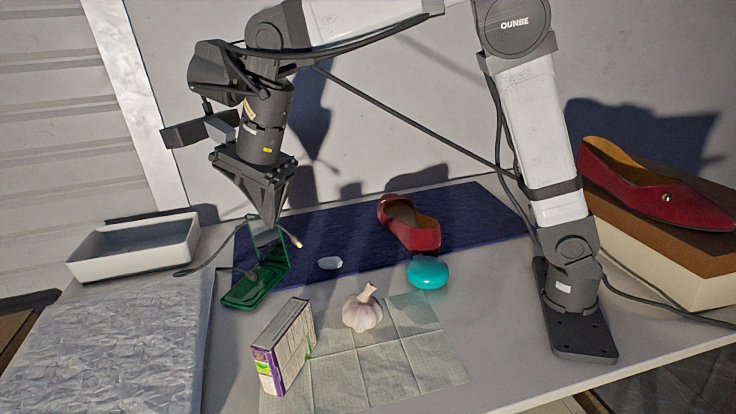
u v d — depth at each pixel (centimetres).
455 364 45.6
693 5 93.9
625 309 51.7
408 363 46.2
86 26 63.6
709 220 48.8
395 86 82.3
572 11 86.1
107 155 72.4
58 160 70.6
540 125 41.1
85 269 64.2
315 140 82.5
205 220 83.3
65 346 51.1
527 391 41.9
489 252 65.8
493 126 92.9
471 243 67.9
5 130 66.6
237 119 57.2
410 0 38.0
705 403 116.1
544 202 44.5
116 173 74.1
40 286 79.2
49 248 76.6
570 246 45.1
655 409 115.3
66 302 59.5
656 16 92.4
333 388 43.9
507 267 61.7
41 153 69.9
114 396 43.5
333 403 42.2
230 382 45.7
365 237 72.3
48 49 63.6
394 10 38.7
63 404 43.1
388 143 87.4
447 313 53.3
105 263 64.5
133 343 50.6
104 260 64.2
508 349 47.1
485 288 57.5
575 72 92.8
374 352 48.1
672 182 56.9
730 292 49.8
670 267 51.2
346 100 80.7
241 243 73.7
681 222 50.8
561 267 47.3
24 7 61.0
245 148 48.9
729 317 49.3
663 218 52.4
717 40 100.2
